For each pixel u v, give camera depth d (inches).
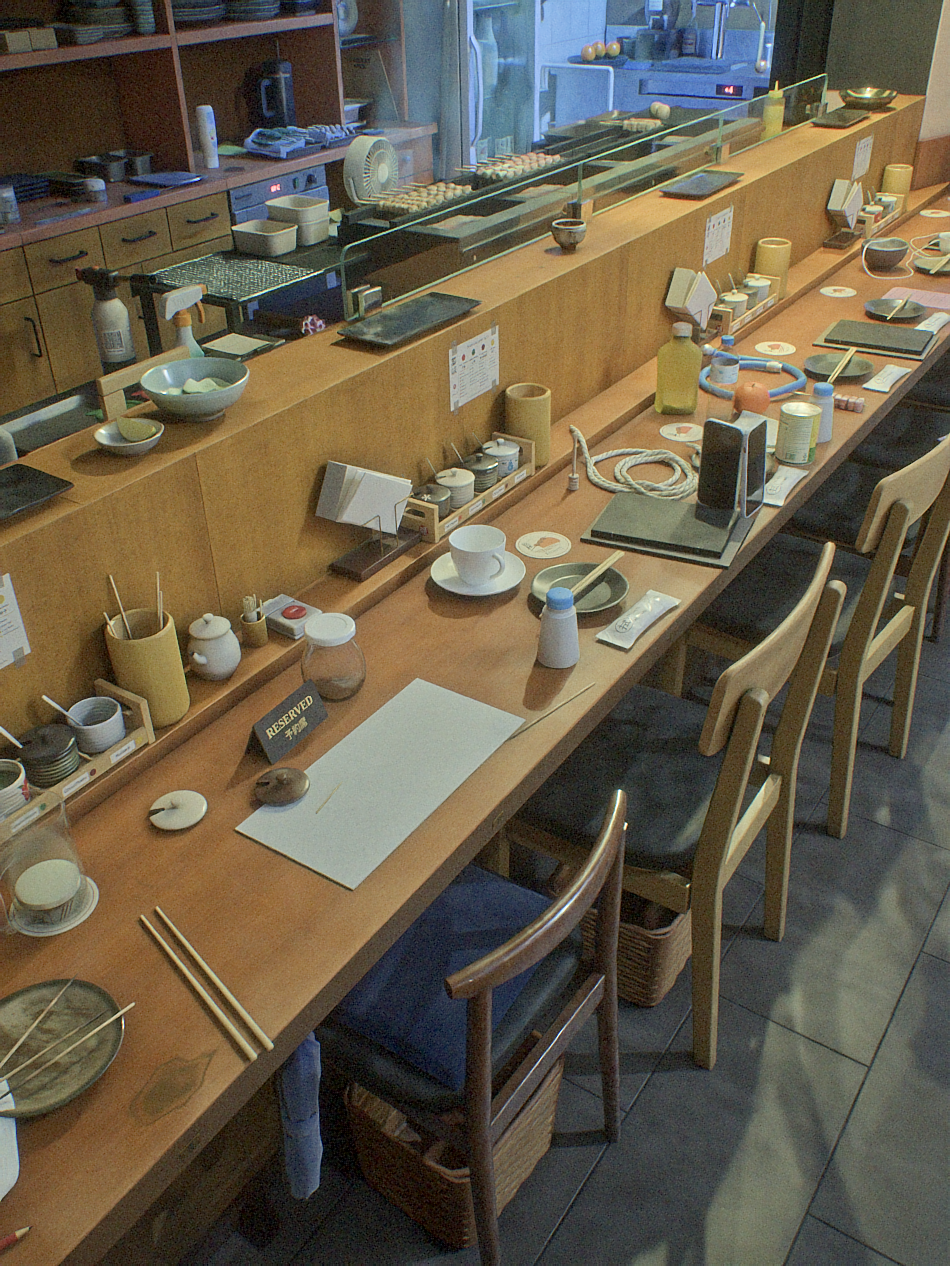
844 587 68.17
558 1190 68.47
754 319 111.31
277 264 90.84
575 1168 69.62
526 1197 68.15
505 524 78.58
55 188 144.72
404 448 74.23
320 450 67.10
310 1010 45.20
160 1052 43.04
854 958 82.75
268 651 63.92
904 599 94.27
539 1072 58.62
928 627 119.39
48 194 143.78
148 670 55.94
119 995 45.33
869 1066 75.18
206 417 61.87
